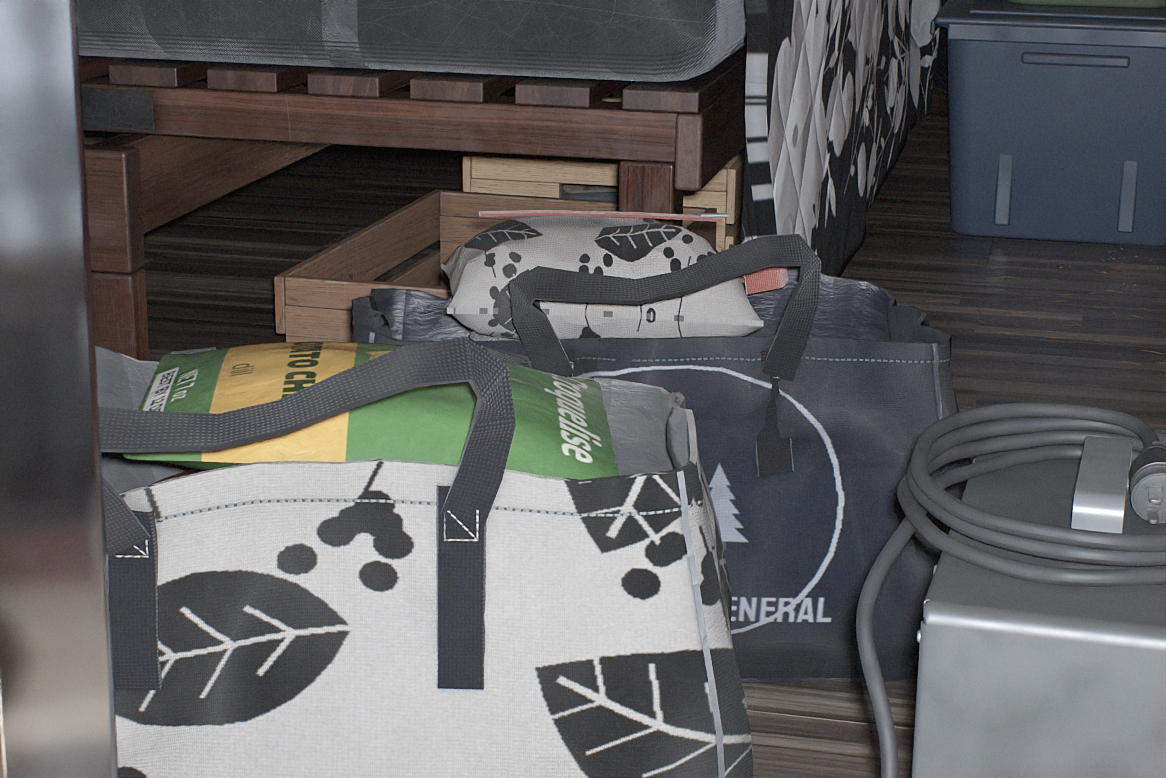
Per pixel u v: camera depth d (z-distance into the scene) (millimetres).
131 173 1884
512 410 1102
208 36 1866
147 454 1146
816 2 2045
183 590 1124
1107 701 944
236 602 1129
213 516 1123
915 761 976
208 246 3025
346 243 2364
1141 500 1059
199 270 2881
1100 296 2800
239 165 2199
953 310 2718
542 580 1133
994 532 1002
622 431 1372
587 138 1818
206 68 1947
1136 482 1061
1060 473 1145
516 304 1451
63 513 351
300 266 2249
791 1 1921
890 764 981
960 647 956
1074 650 942
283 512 1132
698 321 1551
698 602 1139
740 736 1164
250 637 1137
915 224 3230
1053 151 3080
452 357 1062
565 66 1808
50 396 345
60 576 353
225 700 1143
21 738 355
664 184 1811
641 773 1137
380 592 1136
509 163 2773
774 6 1795
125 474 1393
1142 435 1120
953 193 3150
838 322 1715
